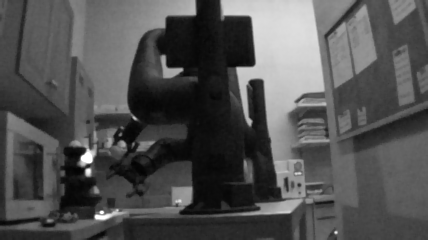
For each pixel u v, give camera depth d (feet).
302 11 13.440
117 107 11.890
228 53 3.543
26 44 4.330
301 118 12.632
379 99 4.885
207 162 3.084
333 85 6.353
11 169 2.700
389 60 4.583
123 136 5.847
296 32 13.232
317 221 10.112
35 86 4.720
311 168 12.317
